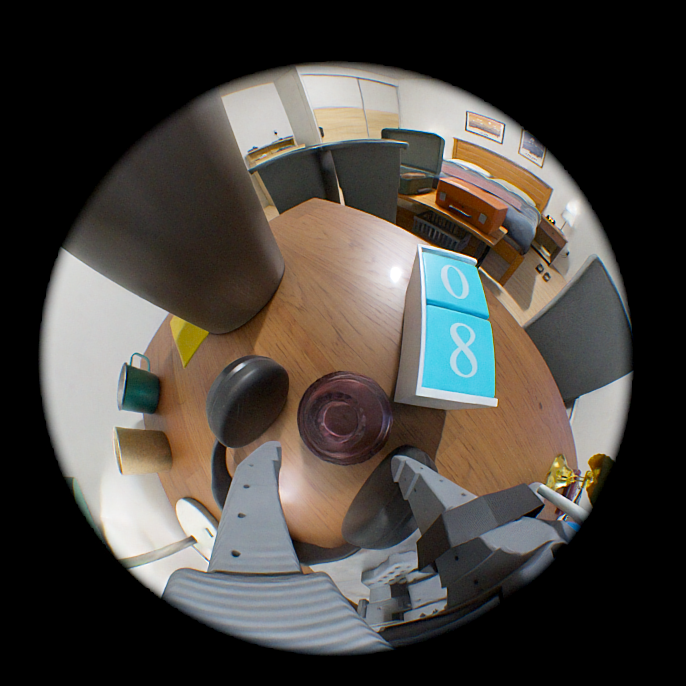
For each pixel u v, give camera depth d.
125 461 0.070
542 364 0.108
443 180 0.449
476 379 0.070
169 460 0.151
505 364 0.124
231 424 0.091
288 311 0.187
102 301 0.135
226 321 0.169
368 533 0.053
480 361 0.072
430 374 0.076
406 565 0.062
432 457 0.117
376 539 0.051
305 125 0.711
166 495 0.138
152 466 0.115
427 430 0.126
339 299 0.179
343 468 0.129
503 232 0.507
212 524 0.108
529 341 0.121
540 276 0.808
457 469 0.108
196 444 0.158
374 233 0.208
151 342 0.260
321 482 0.127
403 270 0.178
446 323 0.082
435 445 0.120
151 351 0.248
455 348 0.077
